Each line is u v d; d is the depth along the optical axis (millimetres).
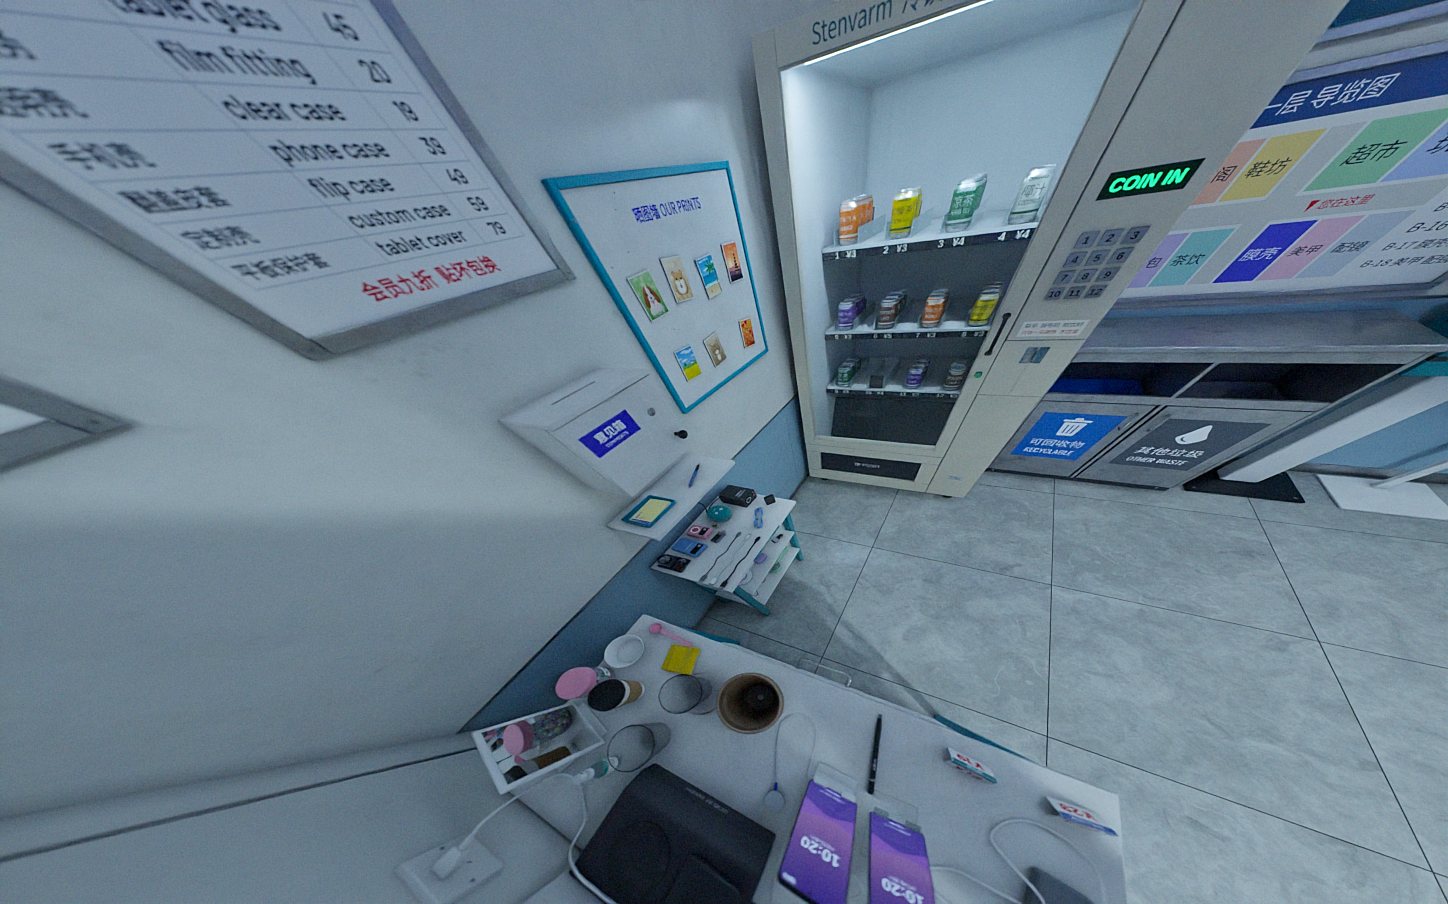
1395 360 960
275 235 312
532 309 516
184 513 327
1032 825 443
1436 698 1000
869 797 486
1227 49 487
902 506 1876
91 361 268
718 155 702
